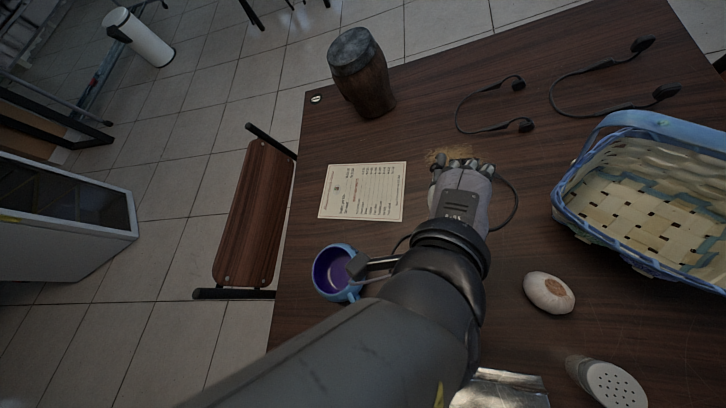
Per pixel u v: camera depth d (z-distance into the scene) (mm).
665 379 367
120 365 1553
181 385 1384
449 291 171
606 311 403
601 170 451
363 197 604
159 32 3270
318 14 2356
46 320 1884
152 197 2084
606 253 428
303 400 83
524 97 574
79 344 1710
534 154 519
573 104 536
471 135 579
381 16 2048
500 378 387
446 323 154
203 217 1822
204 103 2400
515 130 551
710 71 488
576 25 604
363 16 2126
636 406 305
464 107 614
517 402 392
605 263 424
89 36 3862
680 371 366
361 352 105
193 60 2769
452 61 681
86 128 2443
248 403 78
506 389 400
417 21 1888
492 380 372
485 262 209
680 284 394
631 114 280
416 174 584
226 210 1779
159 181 2141
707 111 466
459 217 241
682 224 414
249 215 669
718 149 251
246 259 644
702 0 1301
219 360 1367
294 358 96
